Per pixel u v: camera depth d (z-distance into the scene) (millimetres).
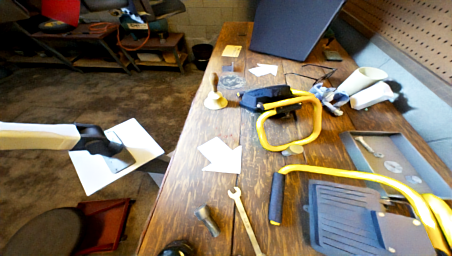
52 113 1615
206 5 1539
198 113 458
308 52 585
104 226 866
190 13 1630
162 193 310
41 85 1959
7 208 1022
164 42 1654
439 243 171
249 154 365
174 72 2096
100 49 2251
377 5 556
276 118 439
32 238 603
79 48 2274
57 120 1546
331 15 457
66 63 2015
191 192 310
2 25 141
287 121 430
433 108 375
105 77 2051
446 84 341
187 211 288
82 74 2113
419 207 197
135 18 224
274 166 344
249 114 451
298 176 328
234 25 960
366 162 313
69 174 1168
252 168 342
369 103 415
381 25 530
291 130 409
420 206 197
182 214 285
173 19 1710
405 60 431
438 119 364
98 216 899
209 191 311
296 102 314
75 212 678
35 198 1060
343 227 206
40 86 1945
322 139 388
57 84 1966
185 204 296
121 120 1527
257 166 345
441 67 360
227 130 413
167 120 1514
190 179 328
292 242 255
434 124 370
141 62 1975
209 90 530
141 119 1530
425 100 393
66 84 1962
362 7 626
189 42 1980
